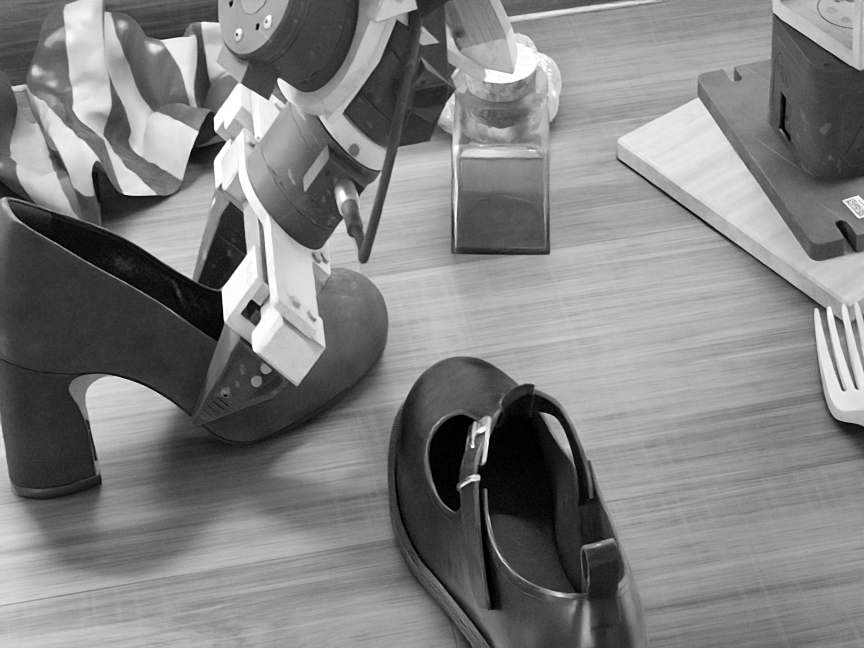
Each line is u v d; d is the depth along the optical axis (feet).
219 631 3.815
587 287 4.506
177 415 4.243
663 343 4.366
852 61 4.520
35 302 3.892
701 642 3.765
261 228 4.009
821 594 3.841
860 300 4.388
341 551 3.954
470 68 3.925
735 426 4.176
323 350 3.901
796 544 3.935
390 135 3.805
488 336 4.397
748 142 4.735
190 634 3.812
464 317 4.444
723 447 4.133
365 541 3.972
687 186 4.682
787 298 4.462
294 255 3.969
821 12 4.627
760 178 4.667
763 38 5.198
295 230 3.994
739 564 3.902
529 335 4.396
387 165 3.802
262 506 4.047
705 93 4.892
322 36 3.762
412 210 4.722
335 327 4.227
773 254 4.508
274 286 3.859
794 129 4.670
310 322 3.871
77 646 3.797
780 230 4.557
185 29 5.138
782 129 4.741
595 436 4.166
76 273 3.911
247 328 3.938
